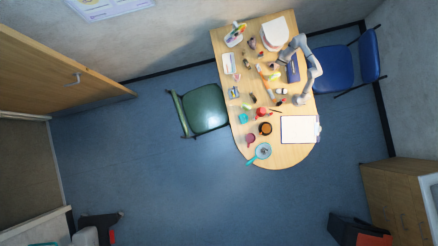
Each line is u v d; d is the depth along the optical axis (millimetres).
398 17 2024
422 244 1784
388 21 2141
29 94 1812
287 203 2576
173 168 2631
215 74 2612
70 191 2681
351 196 2547
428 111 1938
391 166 2109
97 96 2268
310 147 1828
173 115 2632
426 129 1996
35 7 1187
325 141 2560
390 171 1979
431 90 1869
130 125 2652
